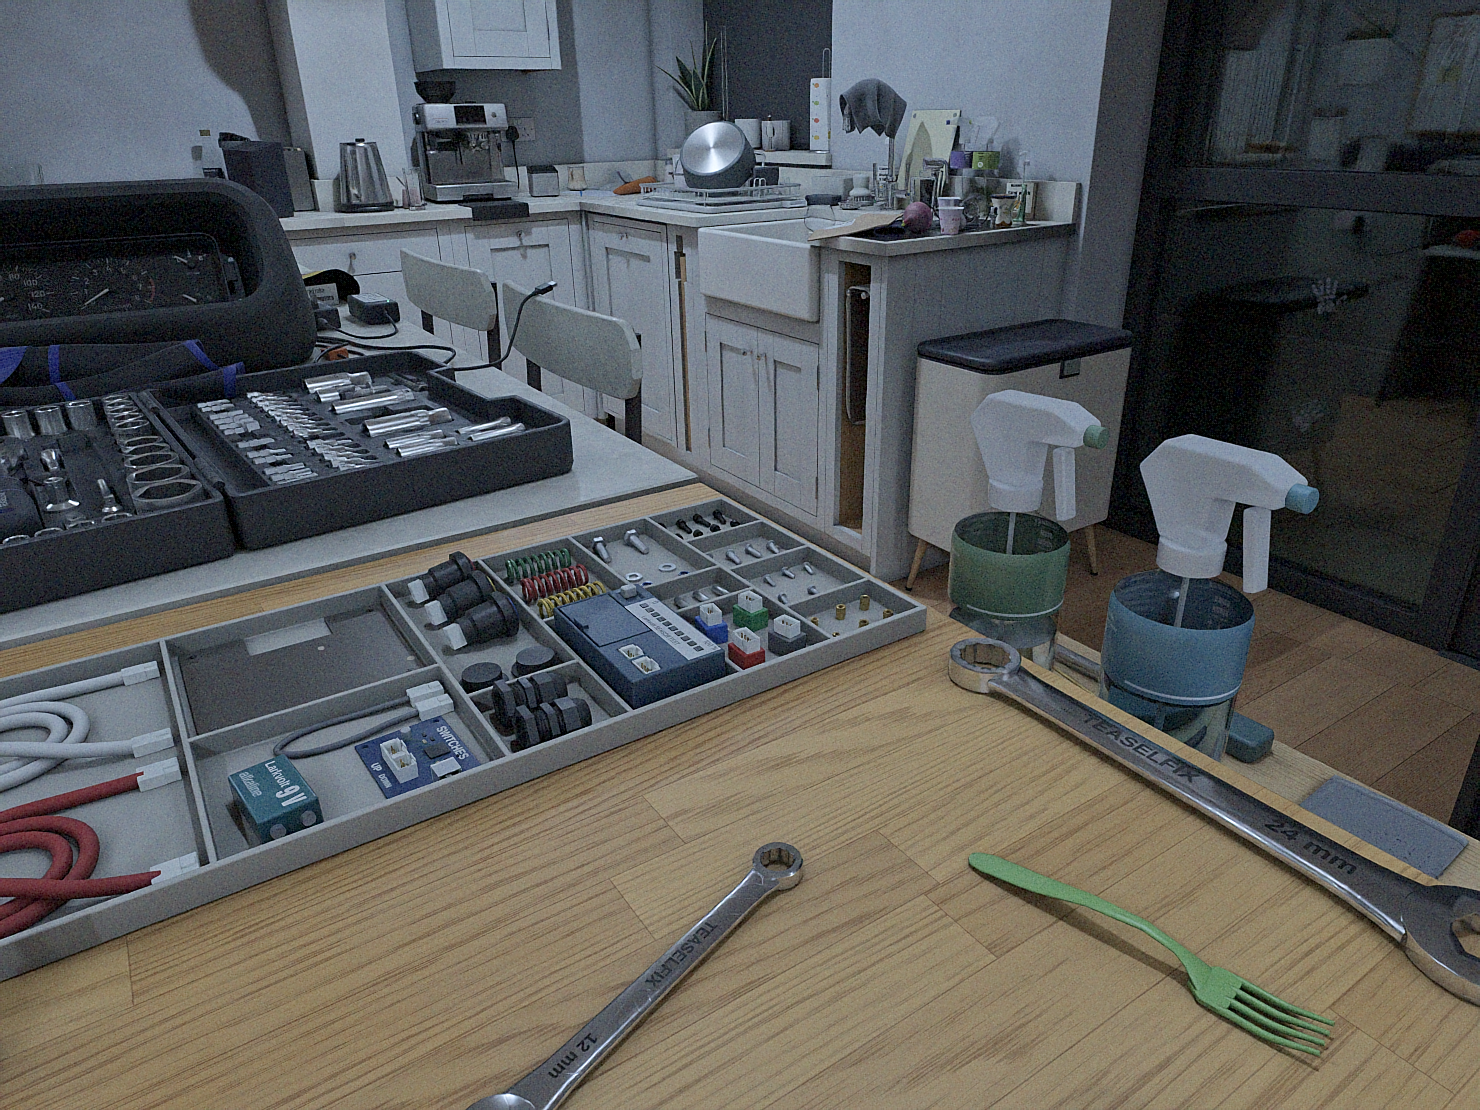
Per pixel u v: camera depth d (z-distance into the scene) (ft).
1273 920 1.228
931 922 1.235
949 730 1.616
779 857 1.338
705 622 1.863
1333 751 6.468
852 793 1.471
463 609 1.944
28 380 3.264
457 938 1.225
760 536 2.340
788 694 1.725
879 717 1.654
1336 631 7.934
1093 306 8.946
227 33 10.947
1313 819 1.399
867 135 10.488
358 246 10.631
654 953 1.197
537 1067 1.039
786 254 8.554
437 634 1.928
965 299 8.235
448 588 1.957
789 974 1.164
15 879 1.253
